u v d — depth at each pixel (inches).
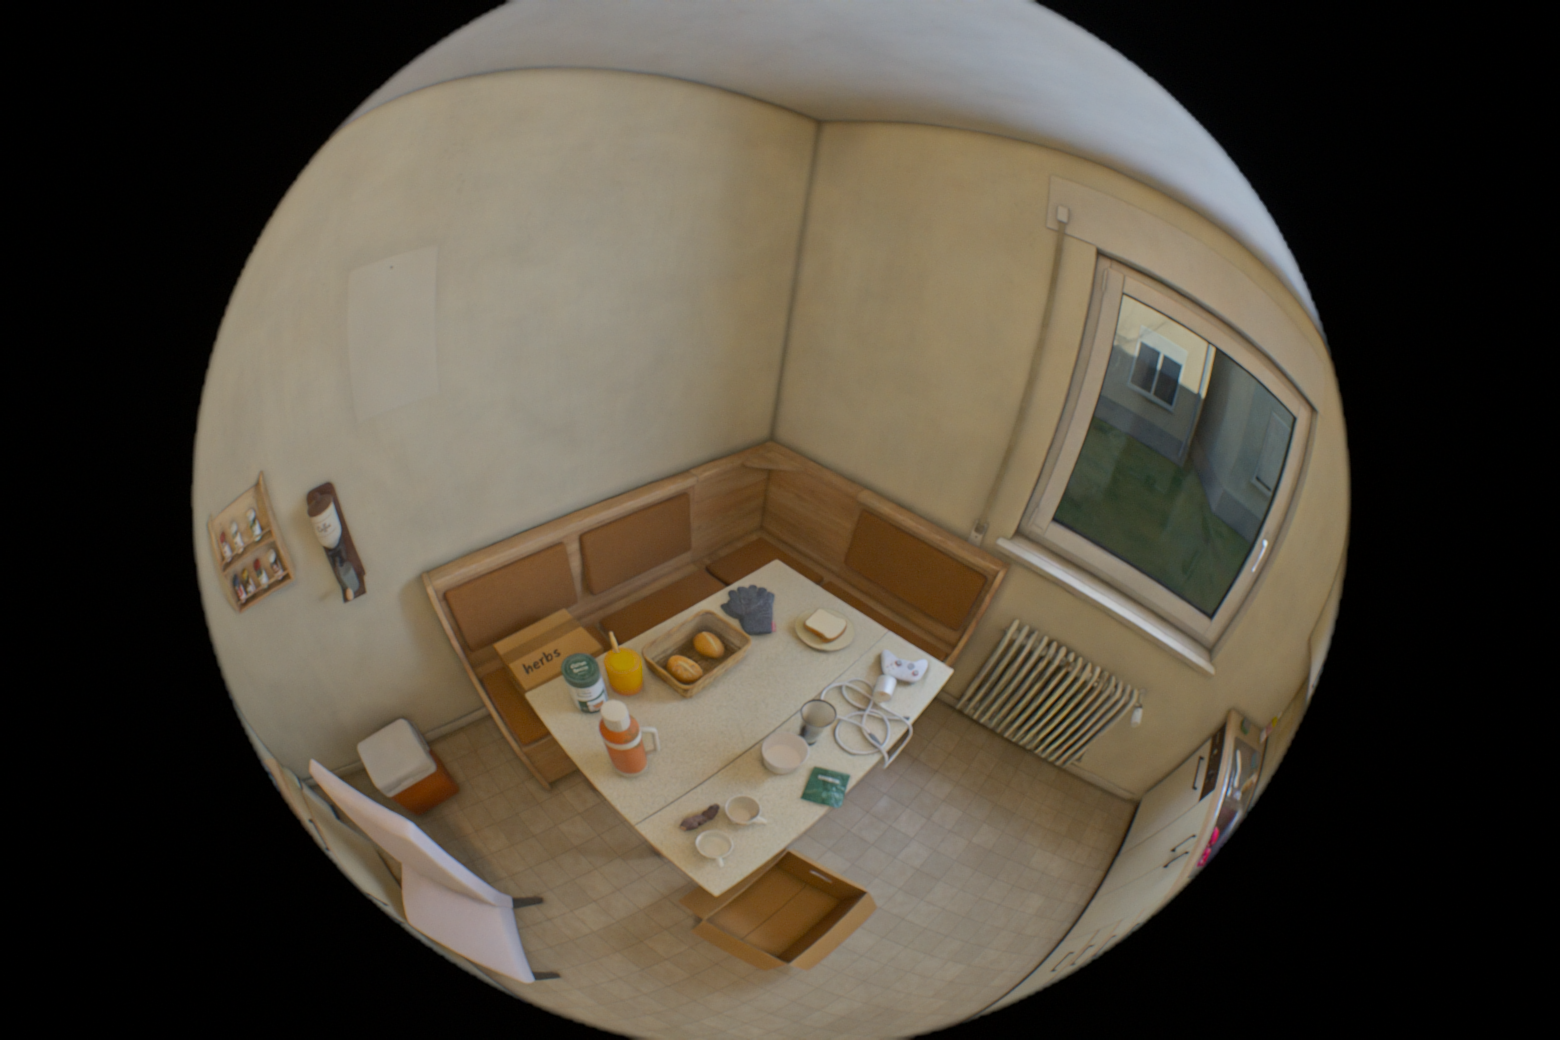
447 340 39.28
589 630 67.05
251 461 19.98
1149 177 25.58
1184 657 43.40
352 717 39.88
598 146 38.52
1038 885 41.29
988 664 67.35
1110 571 56.65
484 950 13.41
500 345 45.05
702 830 33.74
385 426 37.13
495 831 45.04
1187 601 47.20
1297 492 24.75
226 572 14.71
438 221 30.19
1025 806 59.02
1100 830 48.49
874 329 69.43
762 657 54.15
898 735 45.66
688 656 52.49
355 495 36.33
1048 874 42.99
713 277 63.22
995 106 30.27
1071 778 62.73
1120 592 56.25
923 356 65.60
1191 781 33.71
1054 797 59.49
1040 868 44.96
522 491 56.67
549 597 62.51
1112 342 47.13
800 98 45.51
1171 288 36.59
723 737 43.80
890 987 26.13
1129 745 53.90
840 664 54.38
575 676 40.50
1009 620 68.92
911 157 52.00
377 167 18.18
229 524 16.56
